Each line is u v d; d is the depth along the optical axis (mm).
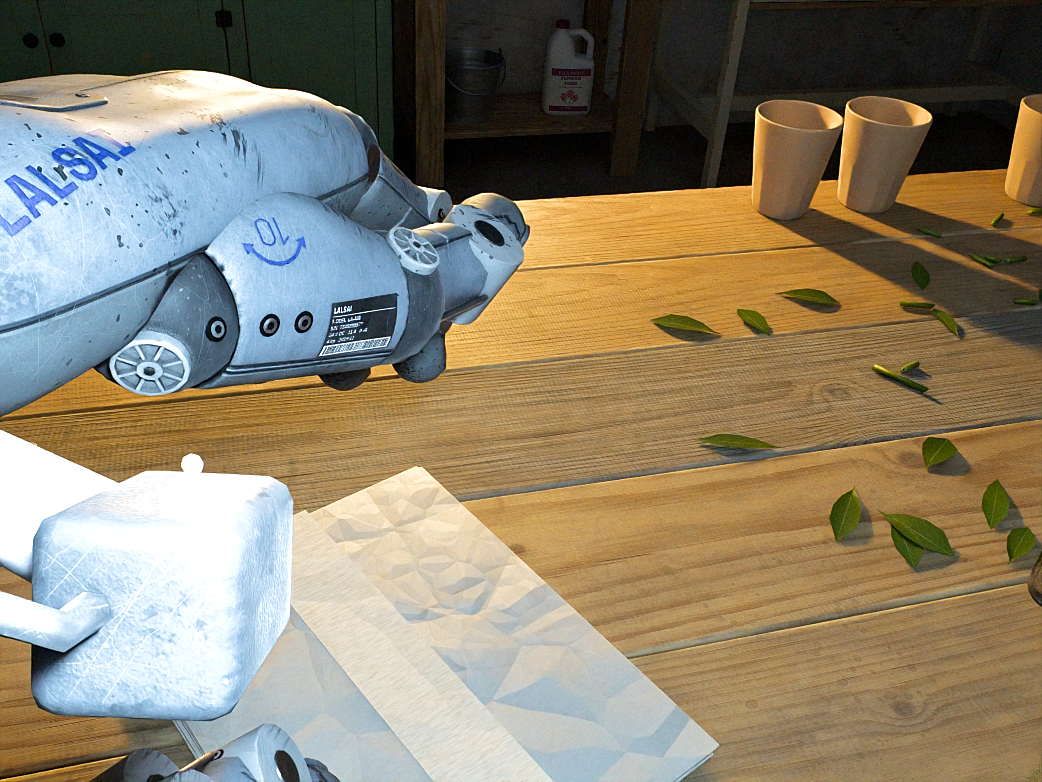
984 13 3754
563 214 989
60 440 664
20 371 180
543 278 882
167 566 83
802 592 592
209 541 83
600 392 746
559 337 805
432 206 358
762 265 927
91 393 708
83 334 190
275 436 681
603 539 619
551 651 527
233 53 2574
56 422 679
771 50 3652
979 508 664
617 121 3193
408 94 3334
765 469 684
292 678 505
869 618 579
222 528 84
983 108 4026
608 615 569
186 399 710
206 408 702
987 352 826
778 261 935
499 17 3312
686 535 626
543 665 519
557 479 662
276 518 97
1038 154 1037
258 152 238
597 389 749
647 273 901
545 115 3281
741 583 595
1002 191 1103
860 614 585
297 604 544
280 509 100
